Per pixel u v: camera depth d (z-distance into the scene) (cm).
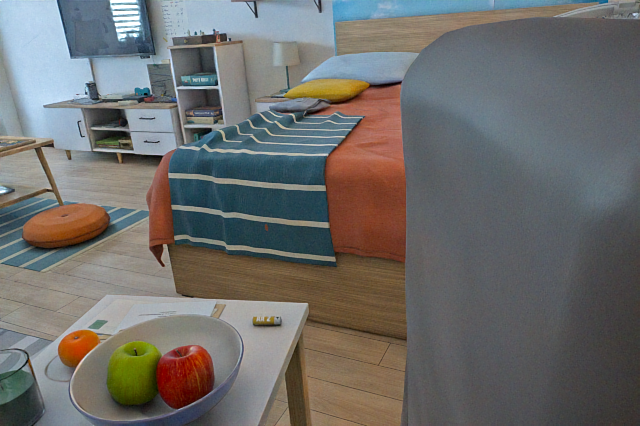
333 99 259.1
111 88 454.5
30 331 194.6
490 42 16.5
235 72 375.3
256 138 189.6
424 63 21.1
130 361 66.3
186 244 200.2
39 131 517.4
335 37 346.8
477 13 301.0
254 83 389.3
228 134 197.5
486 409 17.6
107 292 219.2
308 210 166.6
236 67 375.9
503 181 14.3
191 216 186.2
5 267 251.2
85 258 254.2
